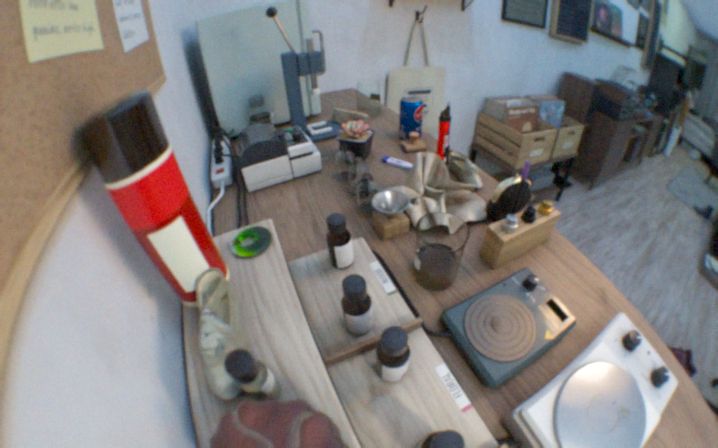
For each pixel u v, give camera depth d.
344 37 1.073
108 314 0.152
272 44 0.726
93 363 0.115
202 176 0.645
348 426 0.185
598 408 0.214
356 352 0.305
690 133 2.959
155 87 0.339
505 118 1.450
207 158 0.773
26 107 0.075
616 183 2.222
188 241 0.221
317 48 1.064
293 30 0.722
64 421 0.069
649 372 0.238
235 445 0.138
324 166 0.705
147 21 0.297
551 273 0.435
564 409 0.224
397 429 0.248
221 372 0.189
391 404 0.268
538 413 0.232
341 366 0.302
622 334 0.289
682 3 1.547
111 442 0.095
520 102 1.426
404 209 0.473
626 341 0.272
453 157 0.642
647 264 1.476
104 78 0.176
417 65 1.289
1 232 0.059
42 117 0.092
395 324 0.338
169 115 0.441
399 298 0.365
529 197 0.525
